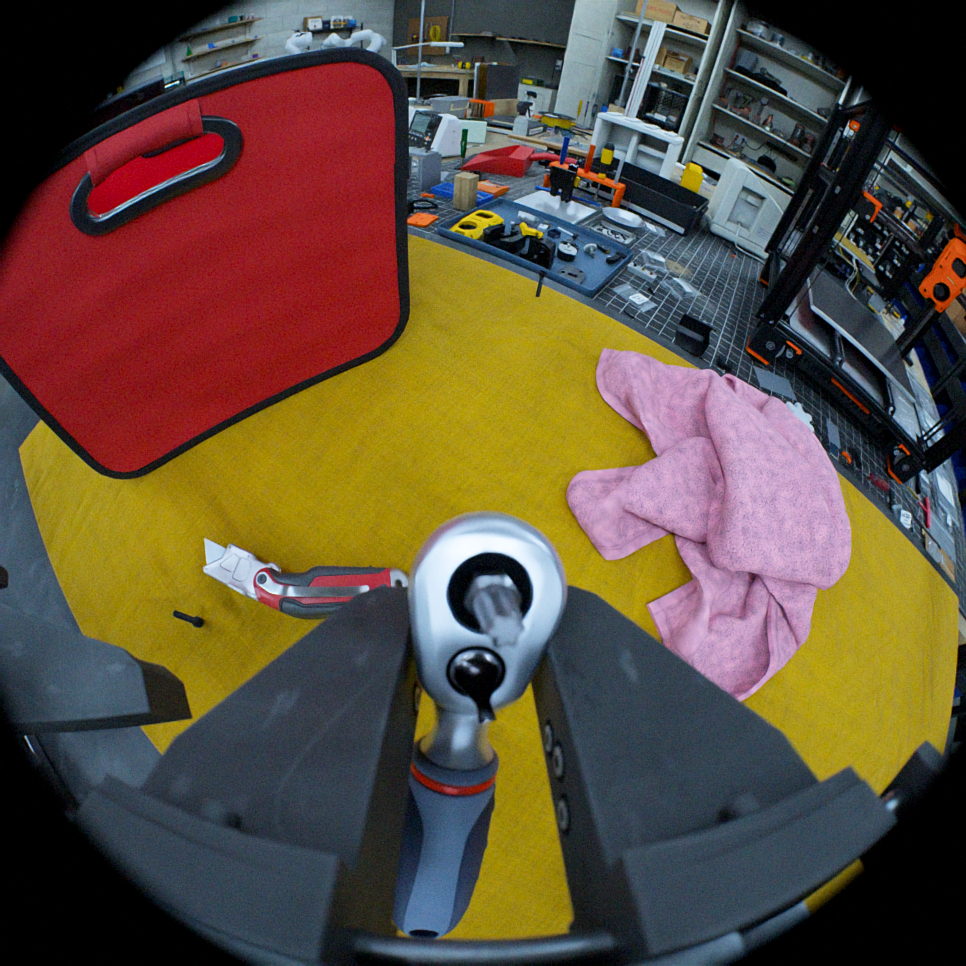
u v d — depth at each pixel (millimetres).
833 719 223
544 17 2076
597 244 717
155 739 175
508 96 1404
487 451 320
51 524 231
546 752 68
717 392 298
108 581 223
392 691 59
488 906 154
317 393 333
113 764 152
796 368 634
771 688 240
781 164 2169
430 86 3343
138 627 213
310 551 265
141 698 51
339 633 74
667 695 56
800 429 291
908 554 317
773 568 232
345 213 223
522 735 221
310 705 54
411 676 77
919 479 526
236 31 1477
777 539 235
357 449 309
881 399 483
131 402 217
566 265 656
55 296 119
